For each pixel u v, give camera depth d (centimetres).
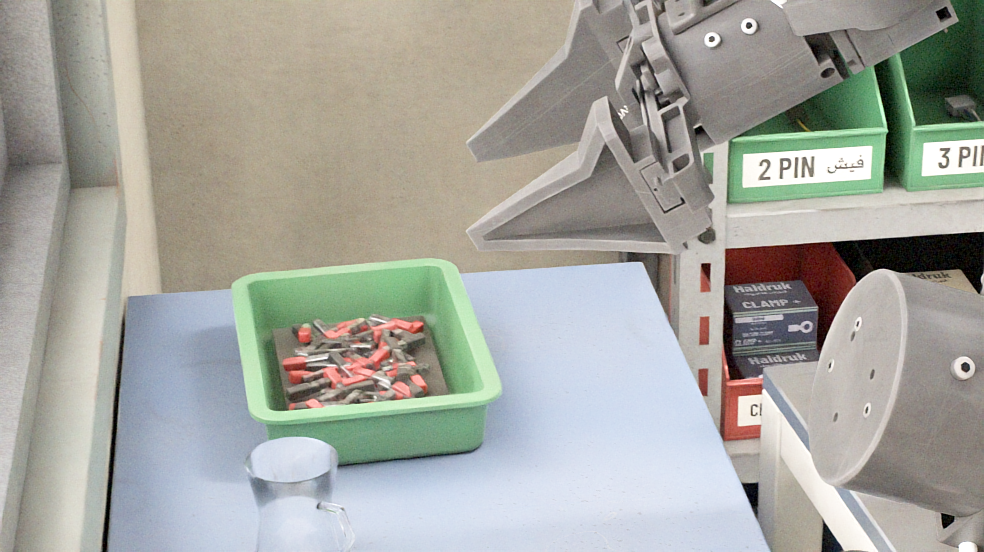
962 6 202.5
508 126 91.0
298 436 130.7
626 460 132.8
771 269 211.6
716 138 84.4
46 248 136.7
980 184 184.5
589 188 82.2
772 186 182.1
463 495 129.3
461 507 128.0
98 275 140.5
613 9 89.4
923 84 205.3
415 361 141.7
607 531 125.3
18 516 112.9
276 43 200.6
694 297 182.5
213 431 137.1
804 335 198.5
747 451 190.2
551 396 140.6
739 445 191.2
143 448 135.3
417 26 201.6
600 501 128.4
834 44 83.6
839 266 198.4
